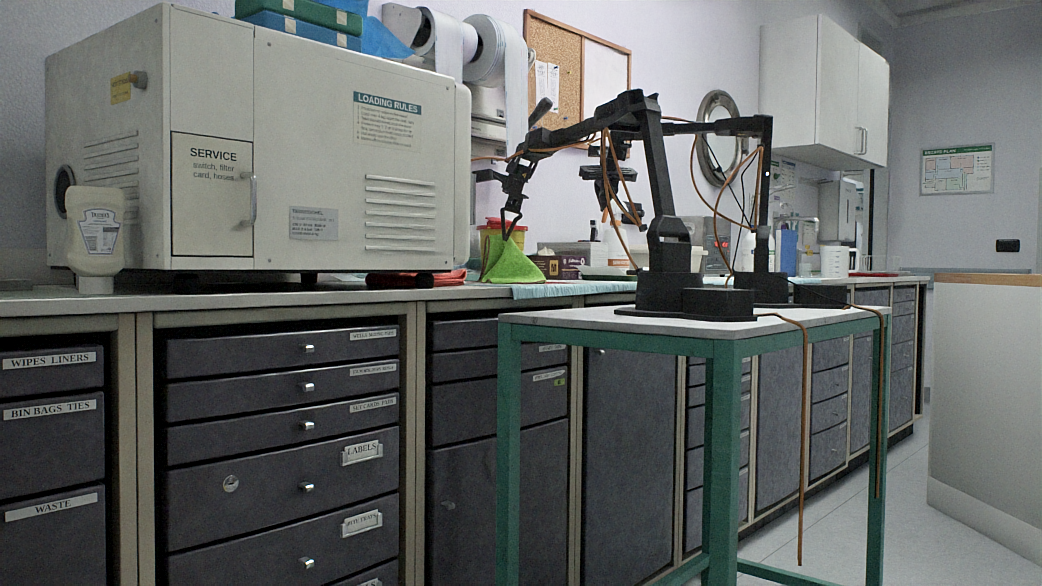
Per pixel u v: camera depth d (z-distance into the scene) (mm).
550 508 1709
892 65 5433
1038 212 4903
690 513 2229
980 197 5116
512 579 1458
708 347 1178
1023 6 4932
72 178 1237
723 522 1167
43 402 935
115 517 1026
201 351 1088
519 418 1458
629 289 1906
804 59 3578
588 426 1826
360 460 1294
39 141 1388
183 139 1052
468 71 2054
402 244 1358
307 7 1224
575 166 2623
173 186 1044
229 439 1122
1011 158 4995
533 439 1650
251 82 1127
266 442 1166
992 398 2667
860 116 3992
